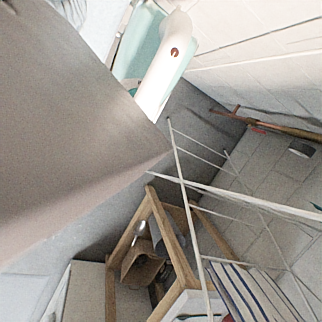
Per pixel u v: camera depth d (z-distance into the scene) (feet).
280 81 1.894
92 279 4.678
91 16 0.827
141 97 0.658
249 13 1.256
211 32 1.714
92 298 4.276
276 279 3.079
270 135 4.196
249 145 4.588
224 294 1.984
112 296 4.260
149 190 4.400
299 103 2.137
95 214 4.627
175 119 4.179
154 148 0.206
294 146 2.196
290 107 2.379
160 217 3.513
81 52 0.240
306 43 1.241
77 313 3.868
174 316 2.167
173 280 5.118
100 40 0.873
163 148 0.249
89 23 0.835
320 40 1.159
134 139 0.166
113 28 0.873
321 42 1.169
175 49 0.607
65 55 0.169
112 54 3.313
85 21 0.828
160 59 0.619
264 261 3.325
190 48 0.838
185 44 0.627
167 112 4.057
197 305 2.214
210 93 3.867
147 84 0.645
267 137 4.231
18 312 5.218
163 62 0.618
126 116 0.201
